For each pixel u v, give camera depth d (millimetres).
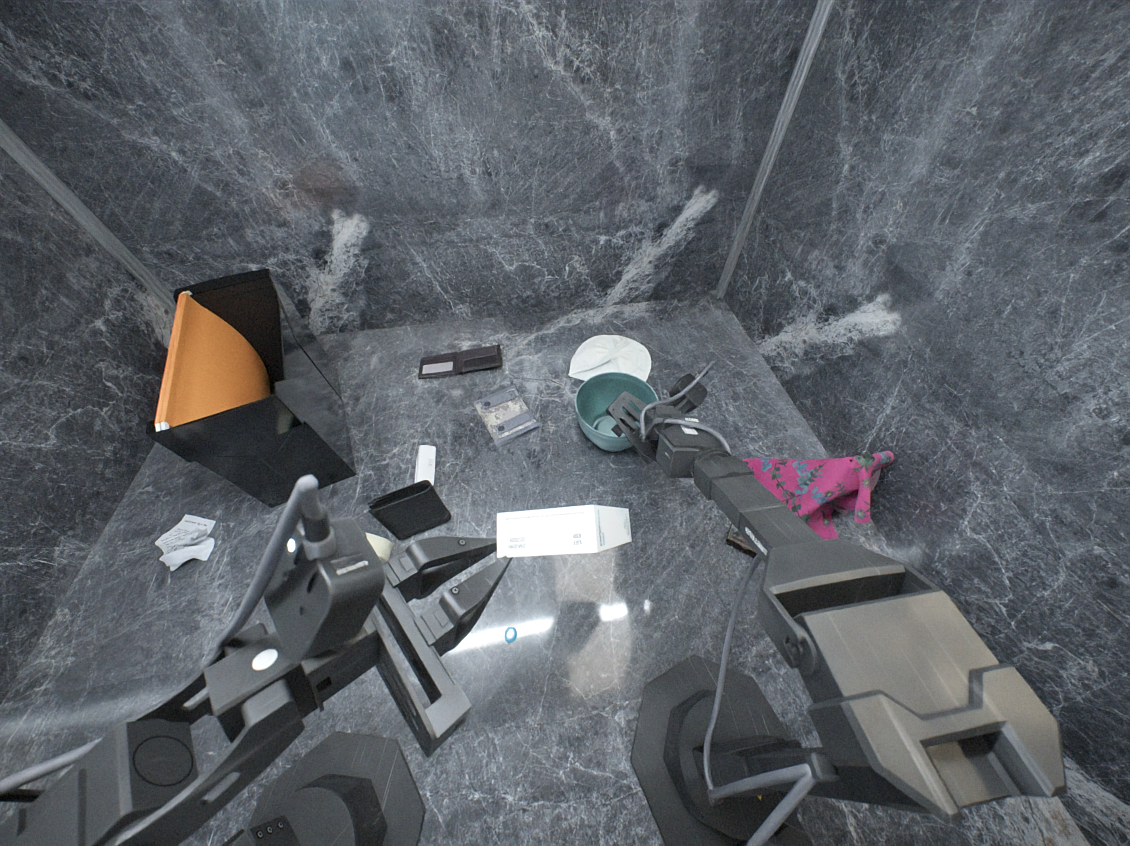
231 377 668
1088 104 380
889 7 553
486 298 991
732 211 920
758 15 648
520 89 670
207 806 170
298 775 475
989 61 450
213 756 491
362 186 744
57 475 616
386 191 758
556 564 644
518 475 746
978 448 515
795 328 830
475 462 763
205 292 690
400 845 440
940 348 545
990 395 493
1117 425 389
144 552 648
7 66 548
